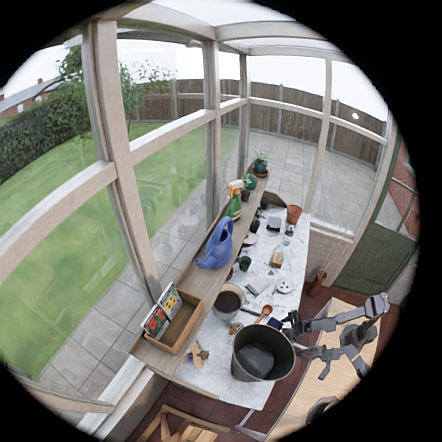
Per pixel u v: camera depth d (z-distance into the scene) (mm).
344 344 746
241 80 1225
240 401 669
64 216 373
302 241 1396
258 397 670
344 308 923
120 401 769
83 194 405
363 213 1397
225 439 946
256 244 1411
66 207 372
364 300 1745
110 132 412
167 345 629
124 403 764
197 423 1107
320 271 1821
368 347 673
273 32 501
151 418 1144
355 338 693
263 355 751
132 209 569
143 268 716
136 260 684
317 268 1945
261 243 1415
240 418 1107
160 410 1169
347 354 432
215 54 697
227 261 880
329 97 1004
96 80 332
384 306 484
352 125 1028
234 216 1055
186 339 650
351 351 427
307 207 1652
